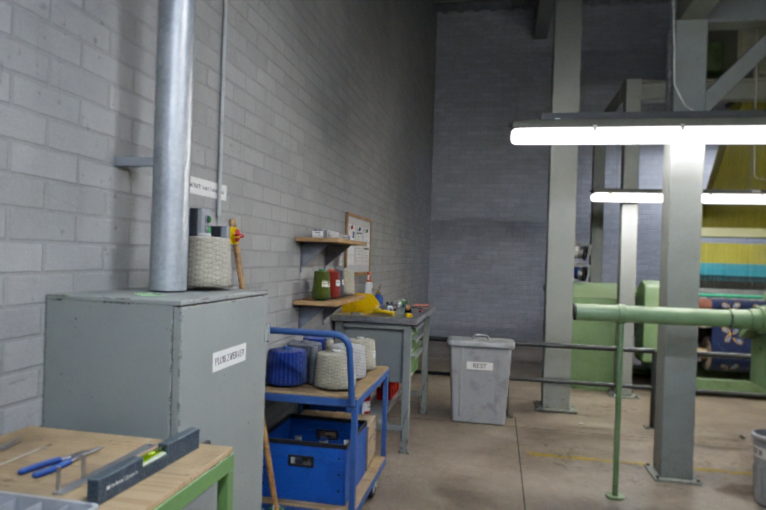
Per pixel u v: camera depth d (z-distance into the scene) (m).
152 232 1.609
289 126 3.013
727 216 6.204
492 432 4.329
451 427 4.425
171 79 1.591
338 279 3.330
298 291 3.233
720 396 5.781
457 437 4.180
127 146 1.712
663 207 3.601
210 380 1.498
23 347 1.357
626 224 5.625
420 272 8.324
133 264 1.759
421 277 8.451
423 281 8.696
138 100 1.757
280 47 2.856
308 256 3.243
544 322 5.248
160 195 1.593
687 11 3.351
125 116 1.698
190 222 2.060
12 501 0.872
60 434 1.264
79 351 1.400
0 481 1.001
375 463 3.024
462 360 4.545
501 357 4.489
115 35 1.642
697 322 3.078
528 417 4.779
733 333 5.743
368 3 4.651
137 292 1.569
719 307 5.786
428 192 8.948
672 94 3.484
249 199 2.561
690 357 3.444
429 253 9.338
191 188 2.071
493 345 4.475
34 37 1.358
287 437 2.926
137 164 1.644
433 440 4.093
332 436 2.940
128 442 1.227
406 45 6.513
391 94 5.732
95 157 1.578
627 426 4.602
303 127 3.226
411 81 6.948
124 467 0.976
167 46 1.589
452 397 4.582
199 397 1.444
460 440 4.113
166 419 1.355
